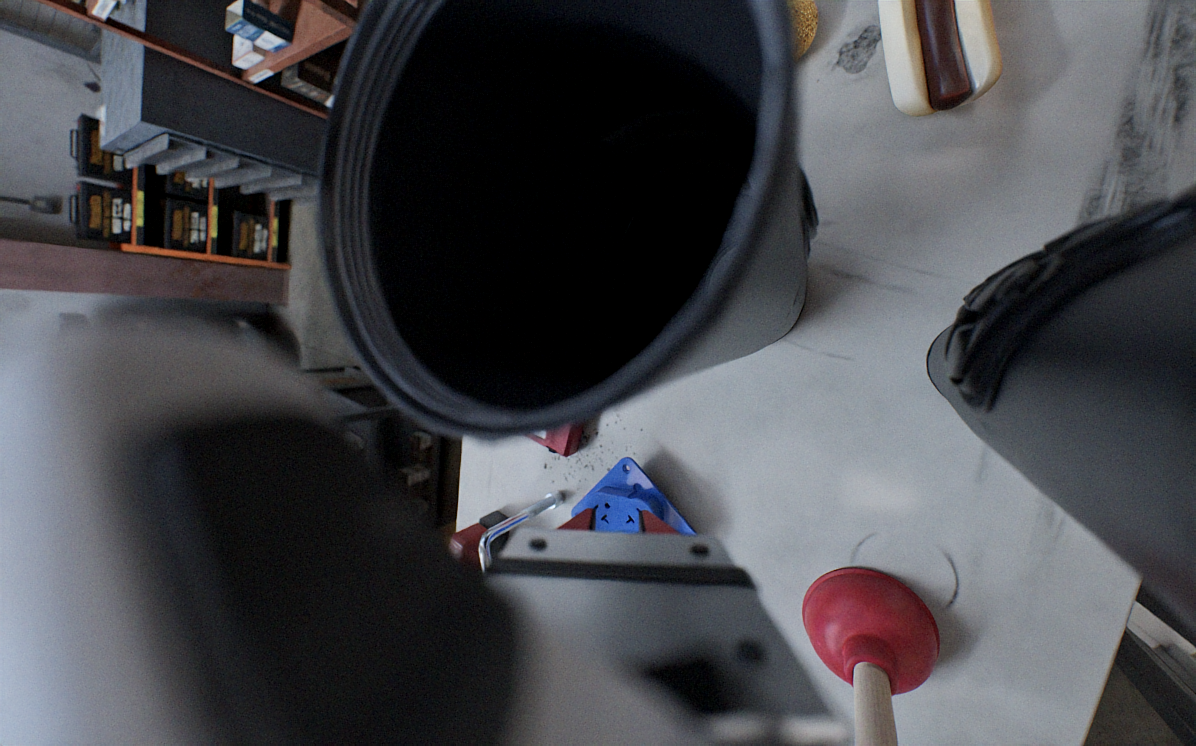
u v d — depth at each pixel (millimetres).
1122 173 252
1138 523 67
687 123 169
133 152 1524
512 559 120
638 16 119
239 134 1403
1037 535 279
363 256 127
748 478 386
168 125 1244
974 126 291
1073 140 263
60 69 2184
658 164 220
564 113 165
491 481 562
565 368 162
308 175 1638
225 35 1318
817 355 353
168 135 1265
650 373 66
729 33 102
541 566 116
